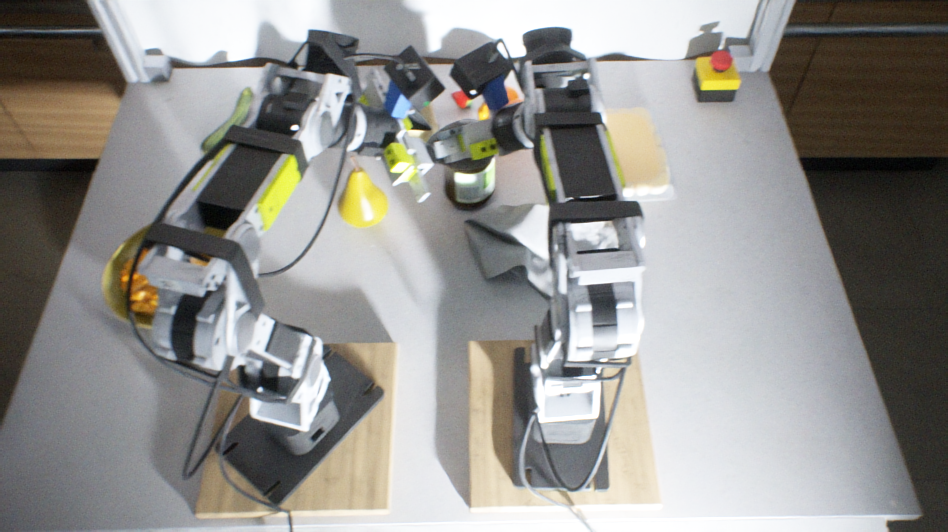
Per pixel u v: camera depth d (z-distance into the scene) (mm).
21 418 1105
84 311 1208
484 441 1060
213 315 707
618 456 1046
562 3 1445
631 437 1061
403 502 1030
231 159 773
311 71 890
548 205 707
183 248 684
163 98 1487
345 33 1487
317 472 1036
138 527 1014
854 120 2251
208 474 1036
